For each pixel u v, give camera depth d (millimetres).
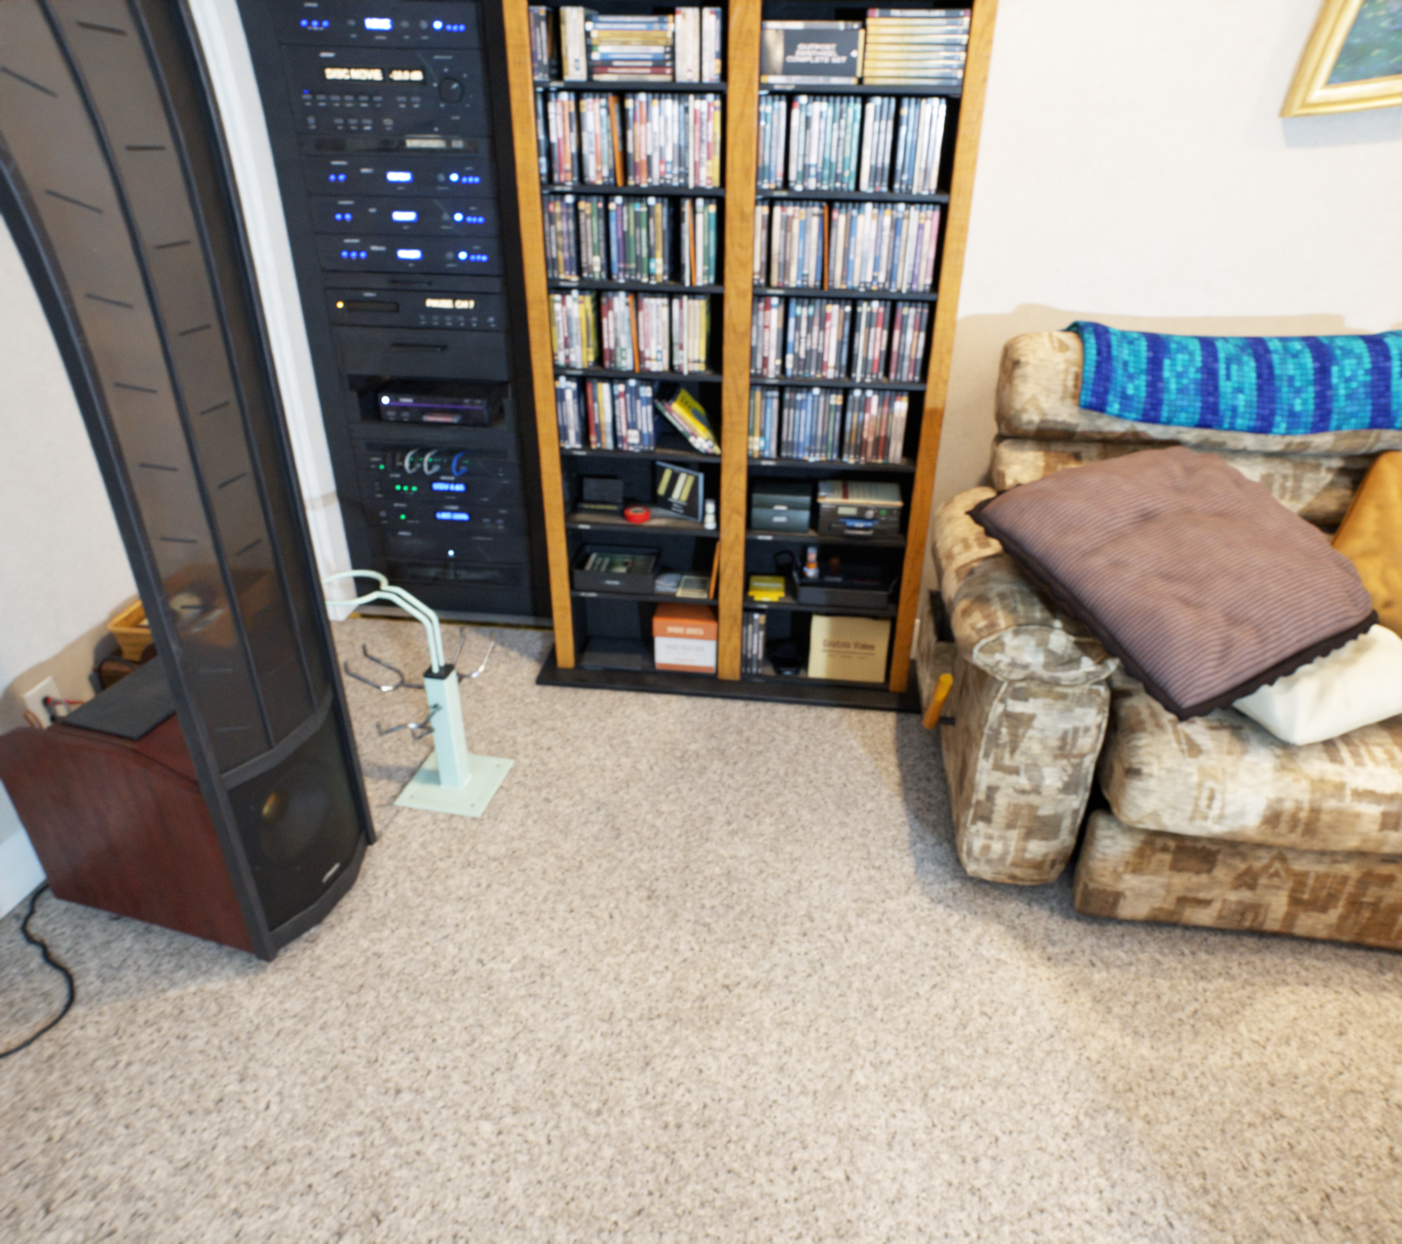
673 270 2124
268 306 2377
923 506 2224
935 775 2220
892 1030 1624
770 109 1873
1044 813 1766
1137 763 1624
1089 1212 1367
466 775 2169
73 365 1176
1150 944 1792
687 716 2411
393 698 2467
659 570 2506
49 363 1847
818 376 2121
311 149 2268
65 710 1934
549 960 1743
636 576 2413
